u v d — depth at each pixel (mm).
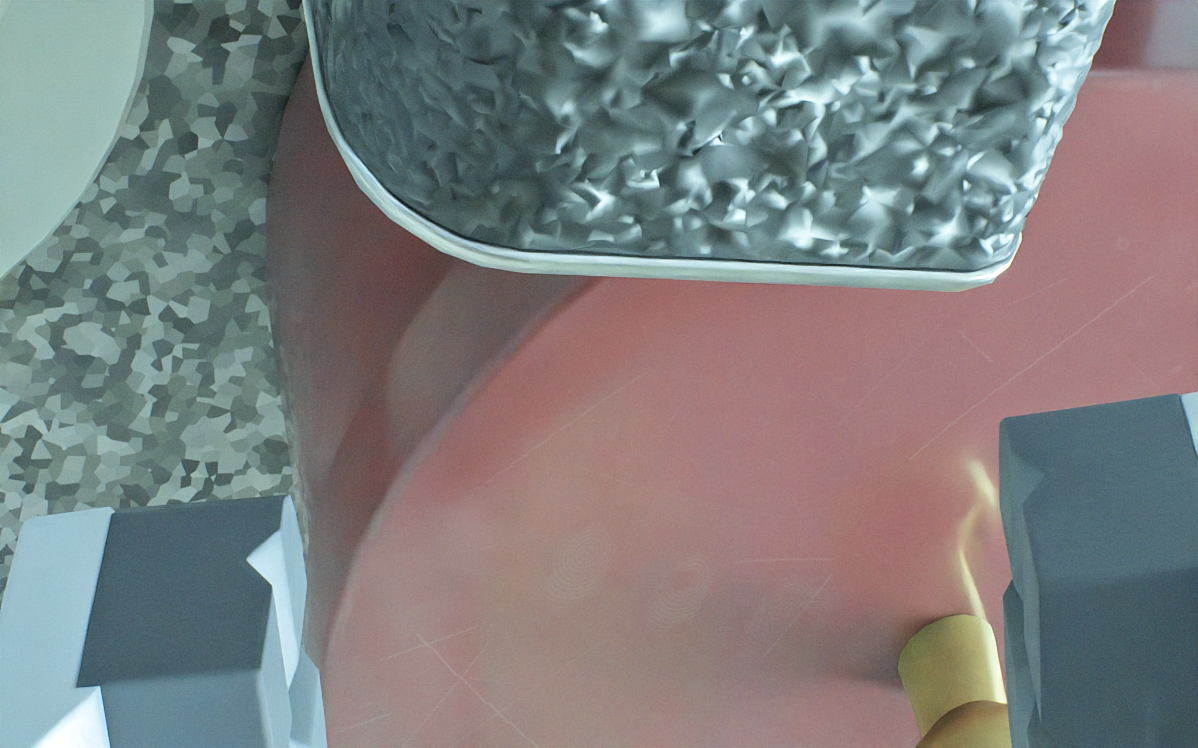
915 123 289
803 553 403
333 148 418
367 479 388
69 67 406
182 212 449
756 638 412
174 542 160
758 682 419
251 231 454
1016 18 284
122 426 475
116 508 486
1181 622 150
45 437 472
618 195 287
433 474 380
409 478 380
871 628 417
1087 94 363
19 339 458
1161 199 375
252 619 154
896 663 423
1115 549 151
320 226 419
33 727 147
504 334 370
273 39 432
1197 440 158
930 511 403
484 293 375
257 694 151
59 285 453
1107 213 374
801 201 293
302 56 435
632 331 370
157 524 162
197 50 430
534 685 408
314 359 417
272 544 160
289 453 441
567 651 405
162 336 464
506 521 386
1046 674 151
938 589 415
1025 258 376
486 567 391
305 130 429
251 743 152
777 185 290
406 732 410
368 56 284
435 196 285
